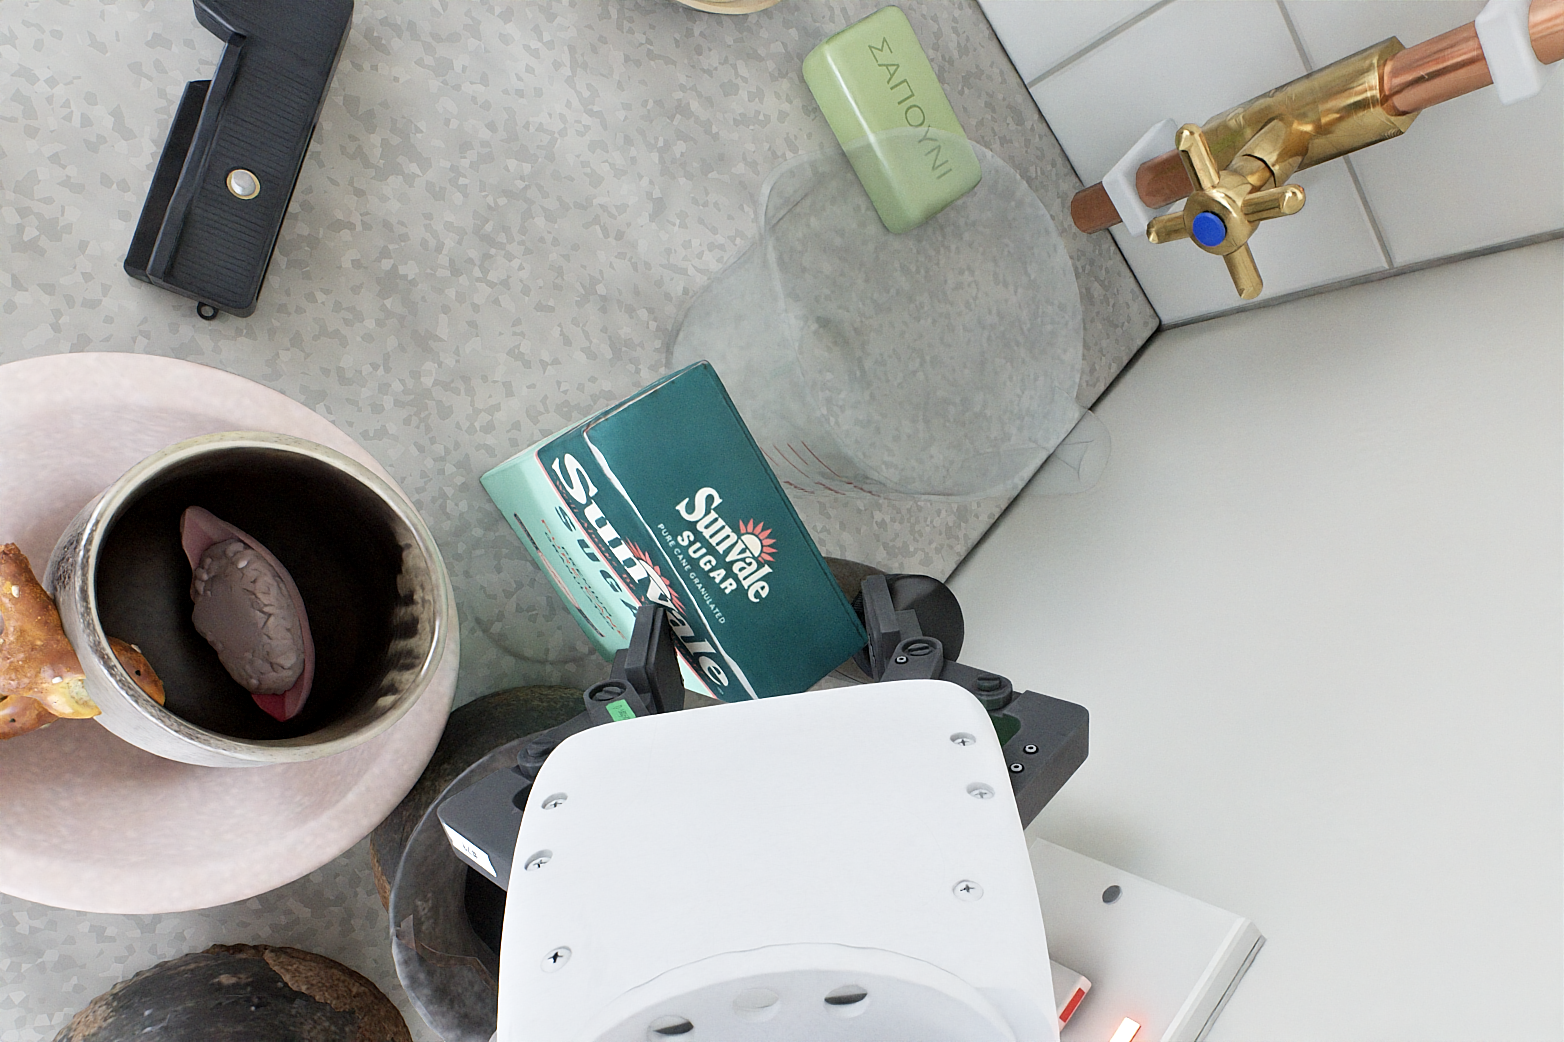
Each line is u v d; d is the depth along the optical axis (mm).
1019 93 485
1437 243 416
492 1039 158
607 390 393
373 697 277
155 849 289
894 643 252
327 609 313
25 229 284
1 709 266
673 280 402
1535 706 246
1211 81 421
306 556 308
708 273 410
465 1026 290
